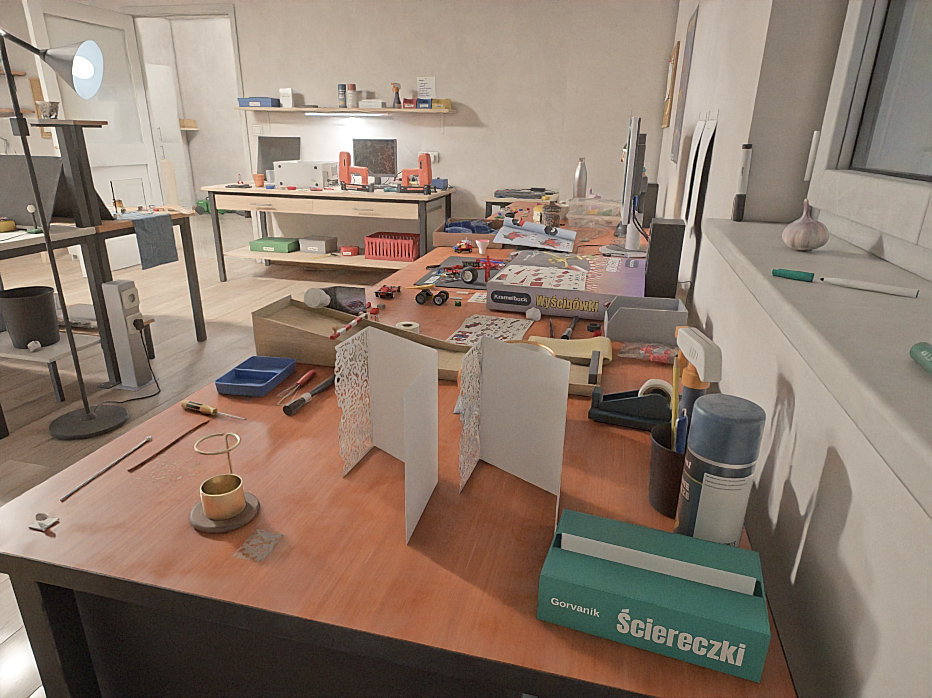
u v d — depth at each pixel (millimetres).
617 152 3694
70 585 607
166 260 3044
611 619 515
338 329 1175
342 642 536
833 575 516
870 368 407
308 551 626
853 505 491
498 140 4575
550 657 504
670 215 2481
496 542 644
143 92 5159
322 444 839
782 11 991
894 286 598
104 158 4850
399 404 772
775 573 670
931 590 371
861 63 907
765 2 1044
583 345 1216
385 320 1394
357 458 804
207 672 724
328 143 4920
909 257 701
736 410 559
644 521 683
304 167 4461
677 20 3353
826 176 947
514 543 643
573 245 2374
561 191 3855
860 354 433
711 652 491
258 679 705
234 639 691
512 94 4440
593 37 3517
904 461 320
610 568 535
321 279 4899
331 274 5074
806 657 558
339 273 5115
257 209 4475
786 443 677
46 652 711
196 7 4800
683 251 1879
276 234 5321
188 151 8801
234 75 8248
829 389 434
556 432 704
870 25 889
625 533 583
